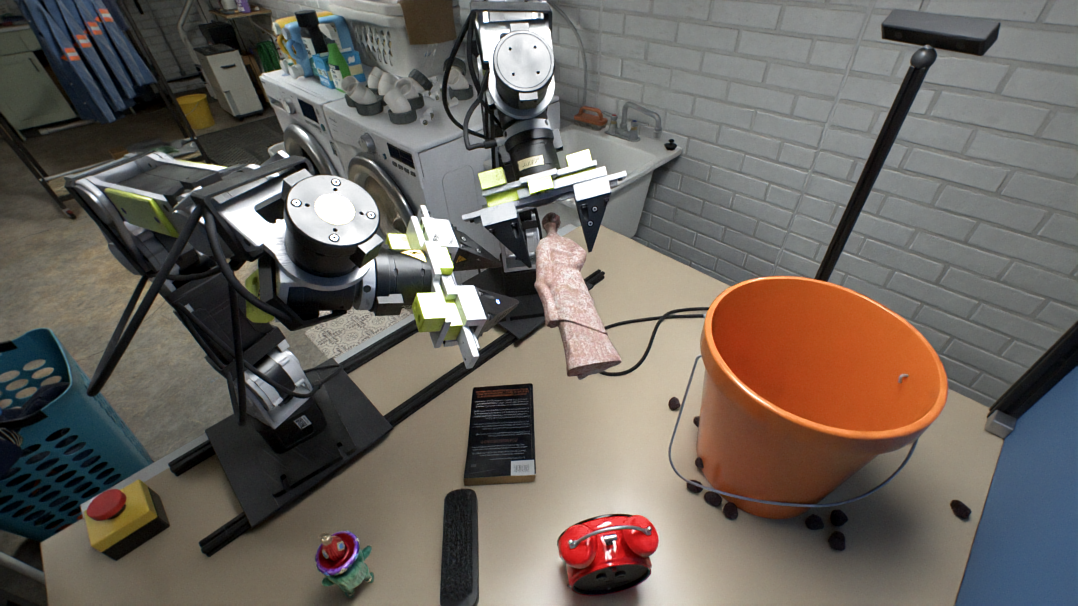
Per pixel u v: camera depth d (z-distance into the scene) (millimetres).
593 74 1929
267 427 689
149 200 388
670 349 919
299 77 2196
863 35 1250
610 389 849
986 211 1244
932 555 623
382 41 2069
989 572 549
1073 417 582
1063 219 1147
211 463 758
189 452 752
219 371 596
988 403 1474
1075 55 1009
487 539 655
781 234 1688
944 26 574
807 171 1522
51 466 1326
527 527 666
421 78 1875
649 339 942
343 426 762
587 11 1804
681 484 708
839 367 666
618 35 1765
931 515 663
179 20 4794
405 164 1601
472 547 631
